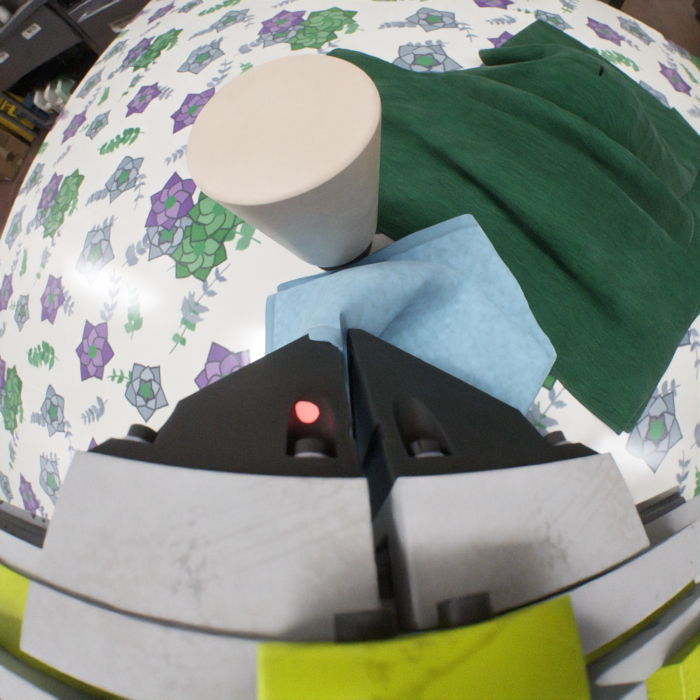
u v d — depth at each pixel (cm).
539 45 13.2
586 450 5.0
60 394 21.9
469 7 19.6
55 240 23.9
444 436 5.4
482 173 16.1
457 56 19.2
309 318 14.5
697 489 13.5
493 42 18.9
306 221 9.7
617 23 17.0
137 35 27.0
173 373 20.0
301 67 8.3
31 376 23.0
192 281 20.4
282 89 8.3
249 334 19.4
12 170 142.0
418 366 8.1
